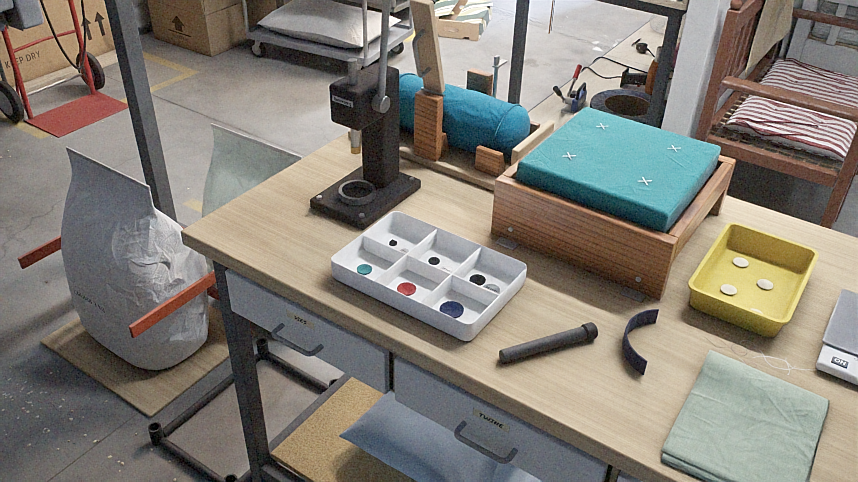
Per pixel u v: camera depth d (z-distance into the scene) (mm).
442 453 1814
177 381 2339
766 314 1332
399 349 1269
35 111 3781
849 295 1345
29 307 2614
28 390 2312
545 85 4176
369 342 1371
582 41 4710
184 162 3420
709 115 2772
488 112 1656
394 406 1916
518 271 1389
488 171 1659
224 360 2426
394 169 1603
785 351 1264
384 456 1857
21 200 3142
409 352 1257
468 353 1242
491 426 1273
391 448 1846
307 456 1925
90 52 4206
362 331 1305
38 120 3689
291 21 4196
